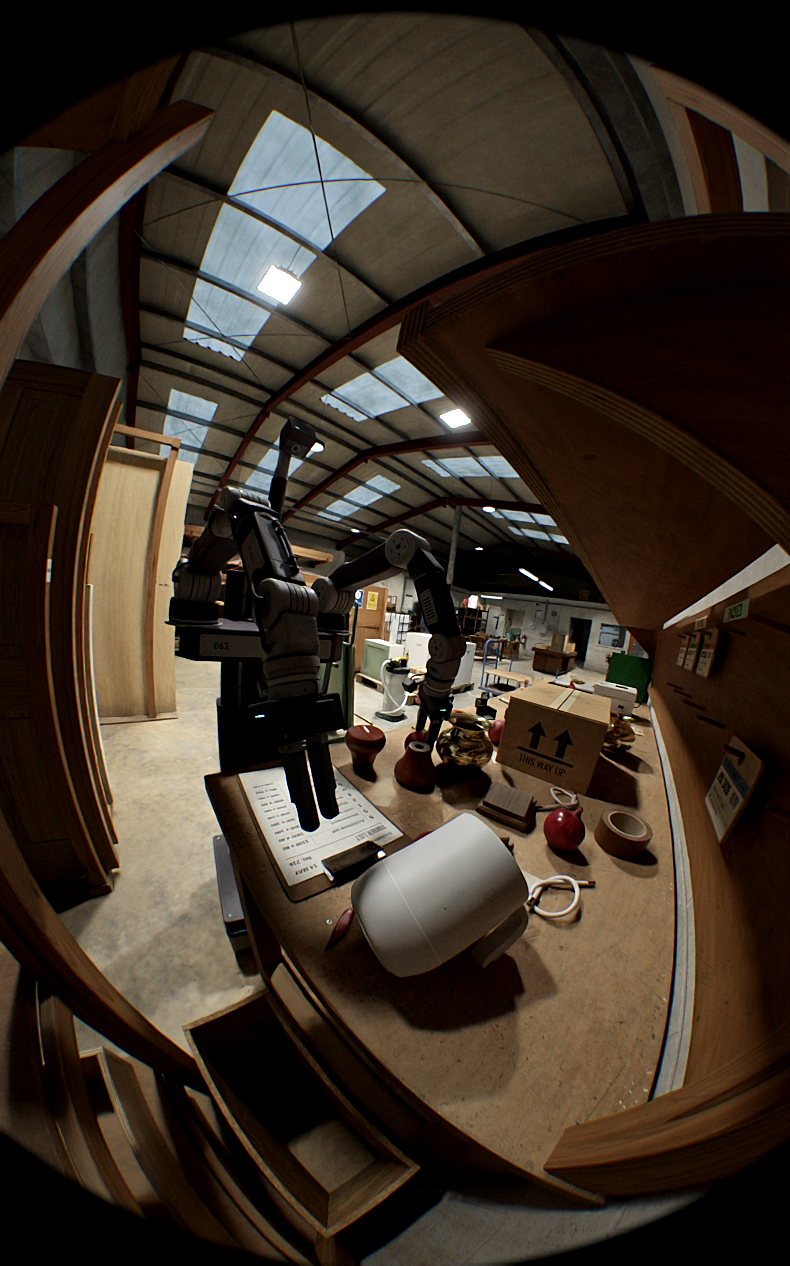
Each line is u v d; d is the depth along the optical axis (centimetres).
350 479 767.7
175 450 184.0
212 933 69.1
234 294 172.5
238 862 33.4
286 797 48.9
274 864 33.5
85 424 53.2
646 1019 11.3
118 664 193.9
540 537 1033.8
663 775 73.2
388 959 17.9
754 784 15.4
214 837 94.8
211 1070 15.5
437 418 430.2
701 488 14.3
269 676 30.5
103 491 160.5
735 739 22.2
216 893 86.9
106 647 184.9
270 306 203.3
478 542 1320.1
